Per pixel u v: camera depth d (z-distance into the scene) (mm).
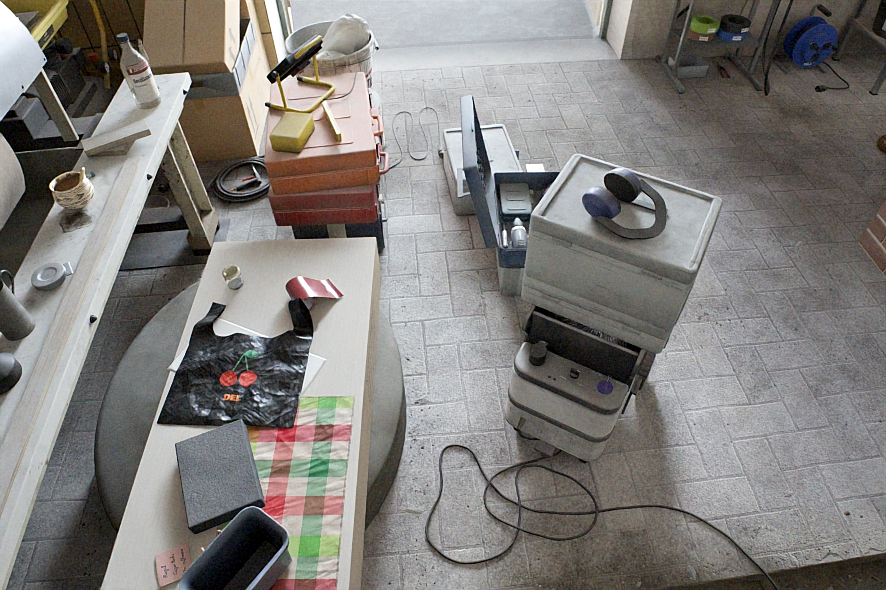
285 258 1889
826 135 3048
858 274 2365
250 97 2879
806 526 1684
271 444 1450
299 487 1375
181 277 2398
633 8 3361
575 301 1488
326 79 2373
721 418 1933
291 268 1858
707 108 3223
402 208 2669
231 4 2682
